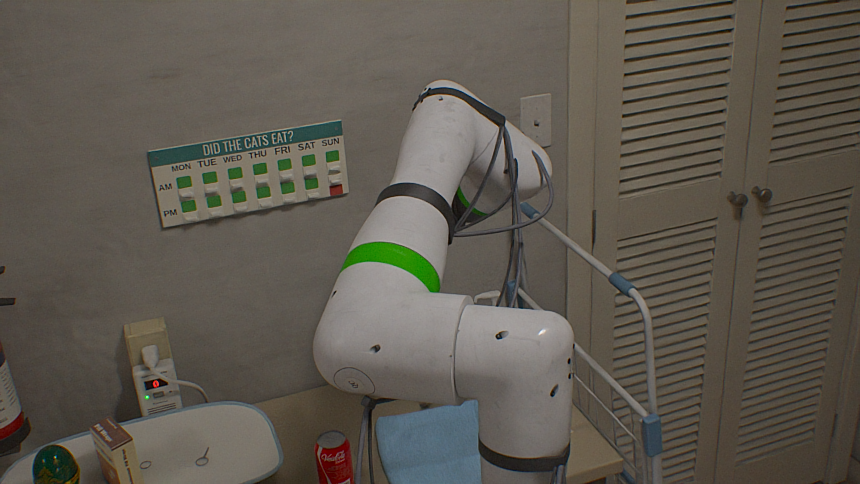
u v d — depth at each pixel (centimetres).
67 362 166.1
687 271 213.1
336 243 176.2
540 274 196.8
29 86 145.5
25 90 145.5
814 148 211.8
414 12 163.5
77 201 155.4
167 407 167.1
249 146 161.3
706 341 223.7
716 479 245.6
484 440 96.1
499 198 132.7
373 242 104.0
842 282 232.6
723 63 193.7
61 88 147.3
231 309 173.7
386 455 162.2
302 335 181.6
